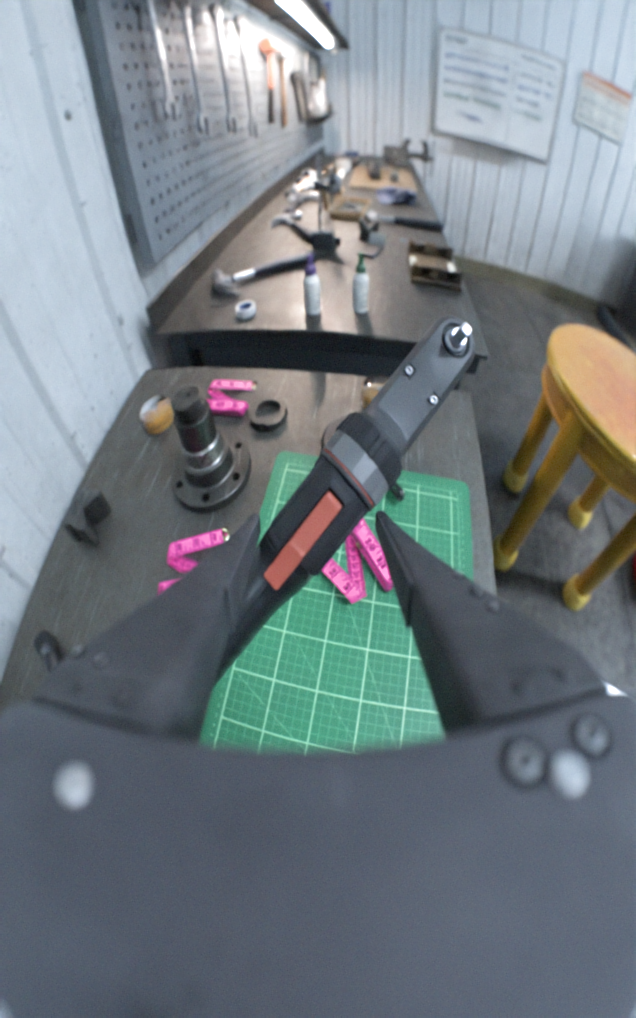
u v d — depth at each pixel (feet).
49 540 1.642
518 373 6.569
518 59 4.342
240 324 2.170
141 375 2.325
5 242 0.998
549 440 5.546
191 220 2.343
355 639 1.242
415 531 1.459
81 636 1.266
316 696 1.144
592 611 3.879
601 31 2.906
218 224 3.139
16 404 1.308
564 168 5.950
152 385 2.116
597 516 4.660
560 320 8.034
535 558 4.392
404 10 4.295
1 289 1.023
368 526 1.483
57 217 1.265
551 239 7.585
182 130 1.862
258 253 2.889
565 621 3.872
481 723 0.188
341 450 0.516
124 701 0.200
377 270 2.554
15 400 1.297
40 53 0.683
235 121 2.302
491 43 4.291
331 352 2.445
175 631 0.278
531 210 7.216
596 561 3.408
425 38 4.720
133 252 1.998
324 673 1.185
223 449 1.576
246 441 1.785
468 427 1.776
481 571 1.353
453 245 8.801
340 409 1.873
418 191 4.397
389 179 4.729
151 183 1.742
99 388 1.960
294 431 1.802
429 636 0.295
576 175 5.934
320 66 5.213
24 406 1.365
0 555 1.238
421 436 1.750
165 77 1.321
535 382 6.424
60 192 1.222
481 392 6.220
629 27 2.454
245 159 3.015
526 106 5.152
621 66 3.254
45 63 0.732
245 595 0.534
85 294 1.654
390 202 3.773
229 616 0.366
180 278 2.392
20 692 1.111
